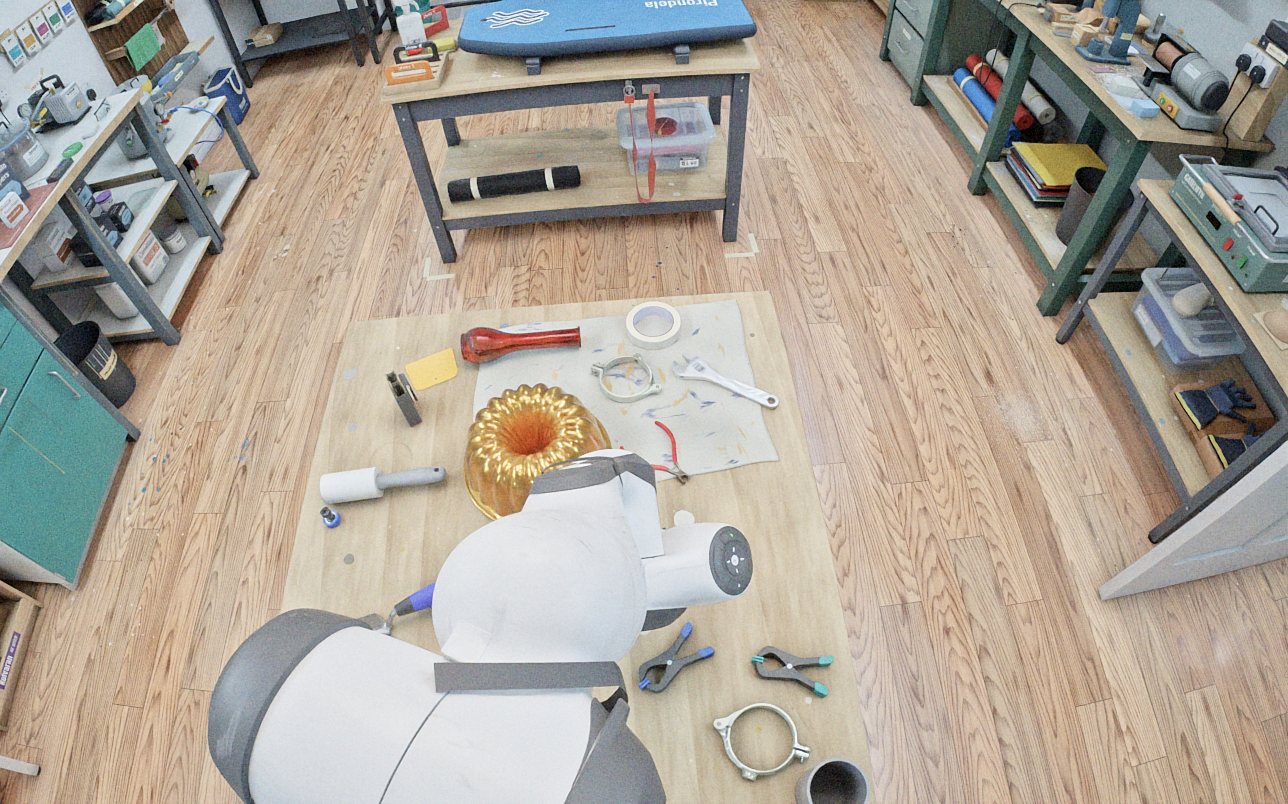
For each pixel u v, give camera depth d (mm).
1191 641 1587
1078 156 2497
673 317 1277
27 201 1783
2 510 1569
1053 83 2885
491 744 239
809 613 946
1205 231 1525
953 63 3184
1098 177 2241
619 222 2818
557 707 268
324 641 269
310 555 1042
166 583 1908
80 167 1922
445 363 1272
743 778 812
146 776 1534
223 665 1746
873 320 2412
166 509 2078
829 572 982
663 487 1089
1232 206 1417
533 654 290
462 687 258
